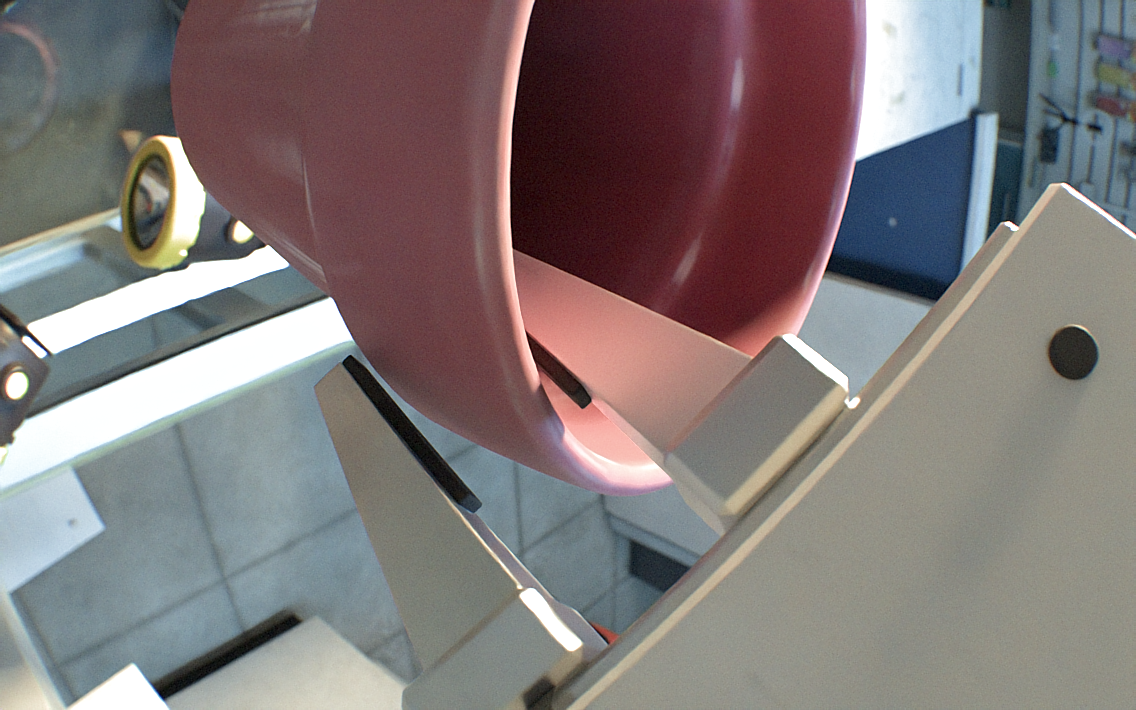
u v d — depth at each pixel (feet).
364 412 0.389
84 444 1.449
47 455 1.387
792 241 0.661
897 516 0.248
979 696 0.214
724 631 0.250
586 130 0.729
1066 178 10.153
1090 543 0.221
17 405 1.139
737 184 0.693
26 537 4.114
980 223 5.645
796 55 0.633
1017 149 9.407
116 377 1.490
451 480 0.365
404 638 7.045
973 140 5.385
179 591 5.134
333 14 0.325
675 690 0.246
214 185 0.575
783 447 0.301
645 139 0.708
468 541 0.334
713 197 0.694
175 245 1.268
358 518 6.265
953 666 0.221
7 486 1.326
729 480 0.301
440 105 0.295
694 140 0.690
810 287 0.646
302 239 0.460
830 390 0.304
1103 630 0.207
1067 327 0.248
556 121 0.739
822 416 0.304
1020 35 9.829
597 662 0.298
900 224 6.056
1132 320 0.246
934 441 0.255
